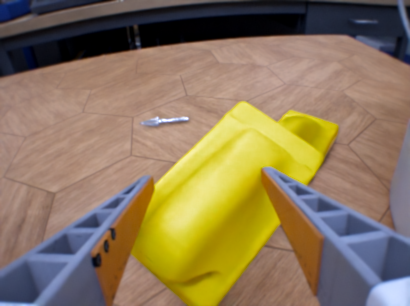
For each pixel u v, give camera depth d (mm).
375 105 404
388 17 970
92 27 819
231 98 432
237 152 145
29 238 232
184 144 340
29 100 493
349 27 975
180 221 114
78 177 300
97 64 625
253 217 145
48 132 385
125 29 1498
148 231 114
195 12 859
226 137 173
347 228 73
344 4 915
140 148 338
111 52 1441
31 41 794
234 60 578
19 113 450
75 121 405
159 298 189
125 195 106
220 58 592
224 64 560
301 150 176
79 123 399
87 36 1492
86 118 410
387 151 310
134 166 311
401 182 202
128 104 437
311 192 93
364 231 65
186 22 1568
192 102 428
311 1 894
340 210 74
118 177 297
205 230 116
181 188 127
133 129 374
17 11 791
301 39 716
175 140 348
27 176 306
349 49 648
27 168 318
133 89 484
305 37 735
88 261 60
